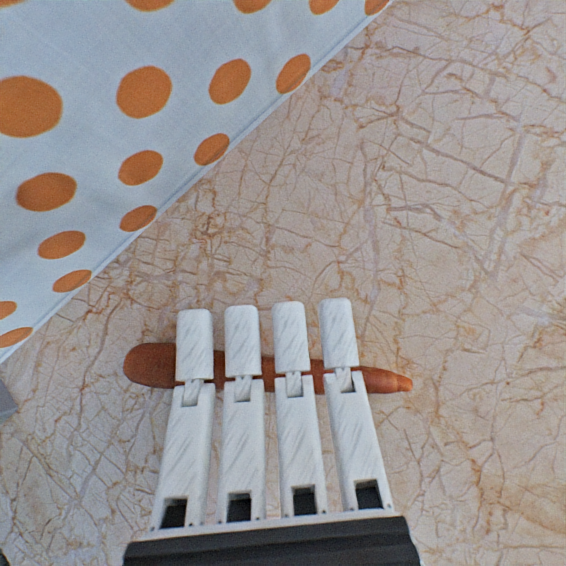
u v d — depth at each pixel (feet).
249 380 0.454
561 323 0.603
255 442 0.394
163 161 0.638
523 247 0.618
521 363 0.616
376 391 0.621
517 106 0.625
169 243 0.771
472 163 0.640
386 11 0.678
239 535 0.291
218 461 0.737
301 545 0.285
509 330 0.621
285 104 0.719
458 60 0.648
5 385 0.864
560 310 0.604
